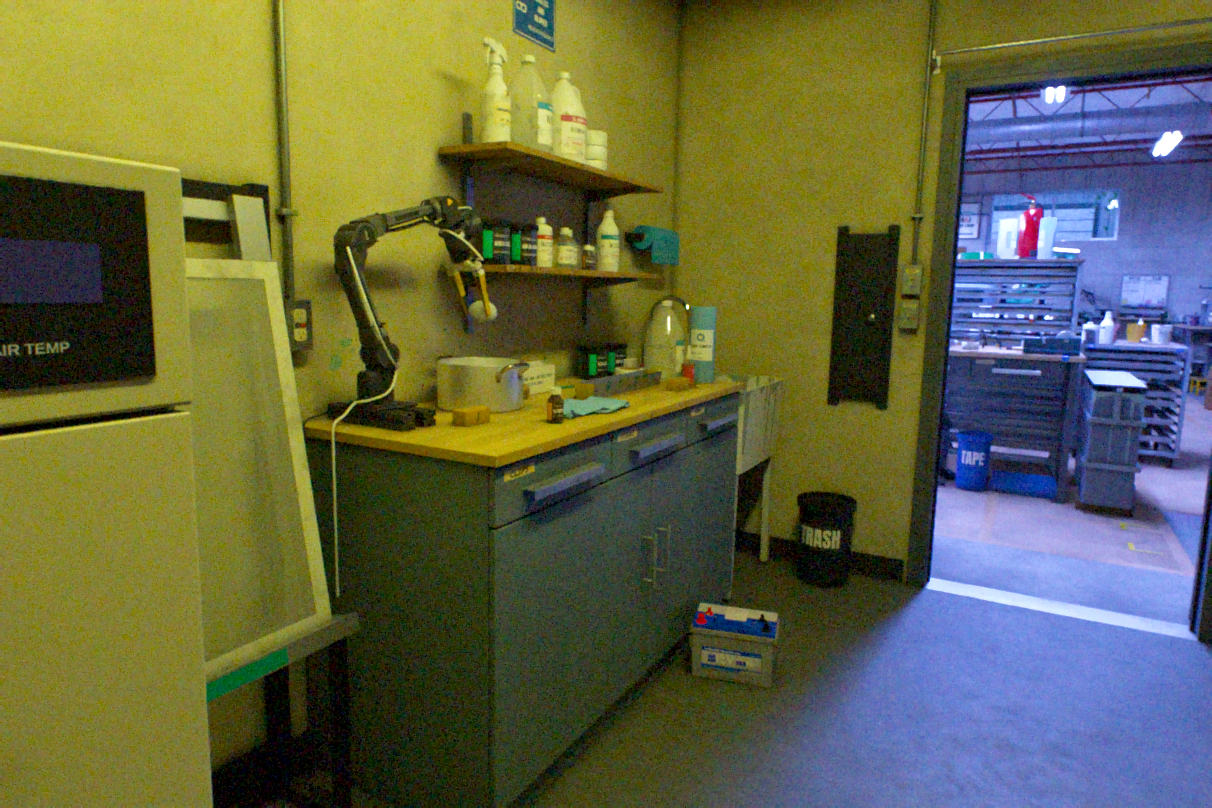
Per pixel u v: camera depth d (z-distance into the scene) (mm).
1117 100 8354
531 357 2669
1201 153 11064
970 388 5423
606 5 2906
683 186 3568
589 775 1934
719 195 3486
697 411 2474
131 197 535
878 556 3308
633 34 3111
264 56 1668
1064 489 4569
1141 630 2846
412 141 2079
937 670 2511
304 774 1916
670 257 3327
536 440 1679
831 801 1853
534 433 1759
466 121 2245
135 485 557
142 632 571
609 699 2089
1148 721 2232
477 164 2250
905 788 1907
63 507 516
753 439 3061
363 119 1924
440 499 1621
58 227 497
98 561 539
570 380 2794
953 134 2976
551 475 1728
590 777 1926
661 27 3325
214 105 1578
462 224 1973
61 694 525
